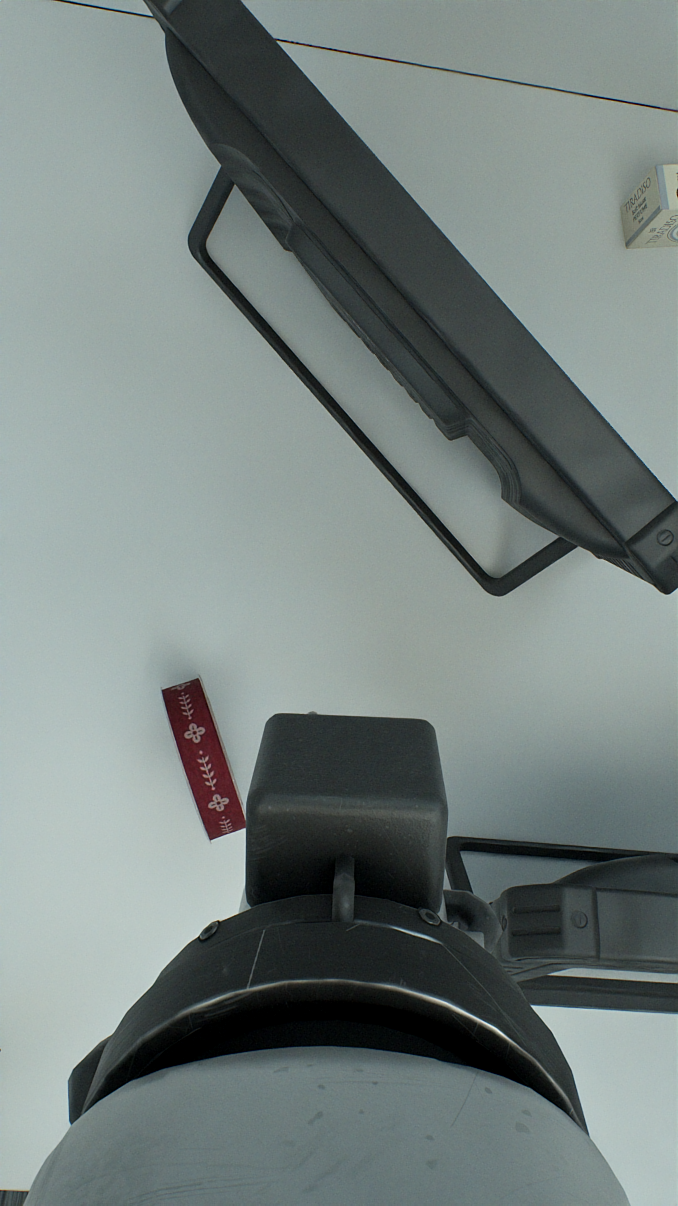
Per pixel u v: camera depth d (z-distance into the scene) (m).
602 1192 0.109
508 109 0.781
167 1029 0.126
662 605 0.756
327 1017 0.129
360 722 0.186
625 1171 0.711
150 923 0.688
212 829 0.620
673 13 0.695
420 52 0.761
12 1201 1.246
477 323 0.470
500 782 0.728
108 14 0.749
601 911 0.451
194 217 0.742
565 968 0.476
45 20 0.743
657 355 0.776
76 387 0.719
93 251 0.730
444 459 0.747
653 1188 0.712
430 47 0.755
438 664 0.731
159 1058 0.132
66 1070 0.673
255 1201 0.099
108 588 0.707
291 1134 0.106
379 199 0.469
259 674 0.714
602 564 0.753
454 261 0.468
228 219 0.745
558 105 0.787
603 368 0.769
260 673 0.714
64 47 0.743
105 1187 0.103
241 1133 0.106
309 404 0.738
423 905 0.161
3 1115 0.665
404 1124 0.107
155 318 0.731
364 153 0.468
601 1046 0.717
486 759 0.728
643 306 0.778
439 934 0.144
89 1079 0.145
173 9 0.471
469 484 0.747
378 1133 0.106
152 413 0.724
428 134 0.771
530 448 0.493
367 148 0.468
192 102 0.496
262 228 0.747
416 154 0.768
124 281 0.731
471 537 0.743
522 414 0.472
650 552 0.470
